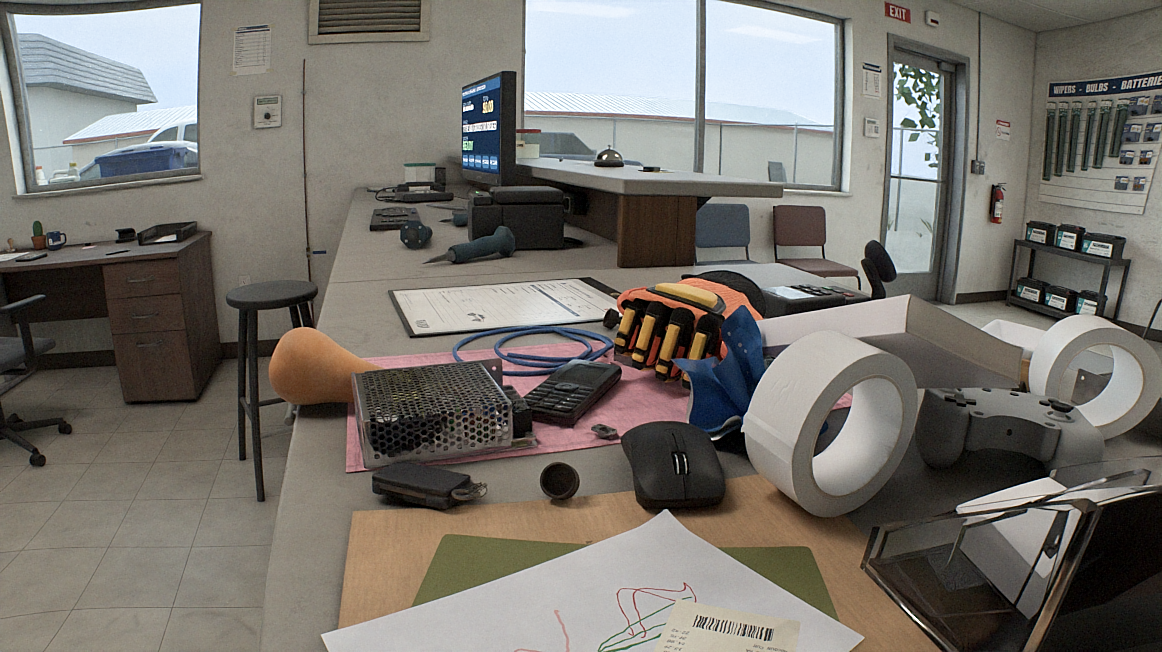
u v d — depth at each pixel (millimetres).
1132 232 3948
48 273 2762
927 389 459
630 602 295
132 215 2994
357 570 313
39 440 2185
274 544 335
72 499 1801
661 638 268
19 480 1868
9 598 1318
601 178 1217
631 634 272
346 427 495
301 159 3220
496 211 1291
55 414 2450
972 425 396
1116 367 449
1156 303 3819
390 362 646
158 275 2527
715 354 579
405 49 3224
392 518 365
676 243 1177
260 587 1543
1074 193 4390
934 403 424
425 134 3382
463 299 905
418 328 759
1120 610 209
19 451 2074
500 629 275
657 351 578
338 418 511
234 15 2891
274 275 3334
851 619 270
